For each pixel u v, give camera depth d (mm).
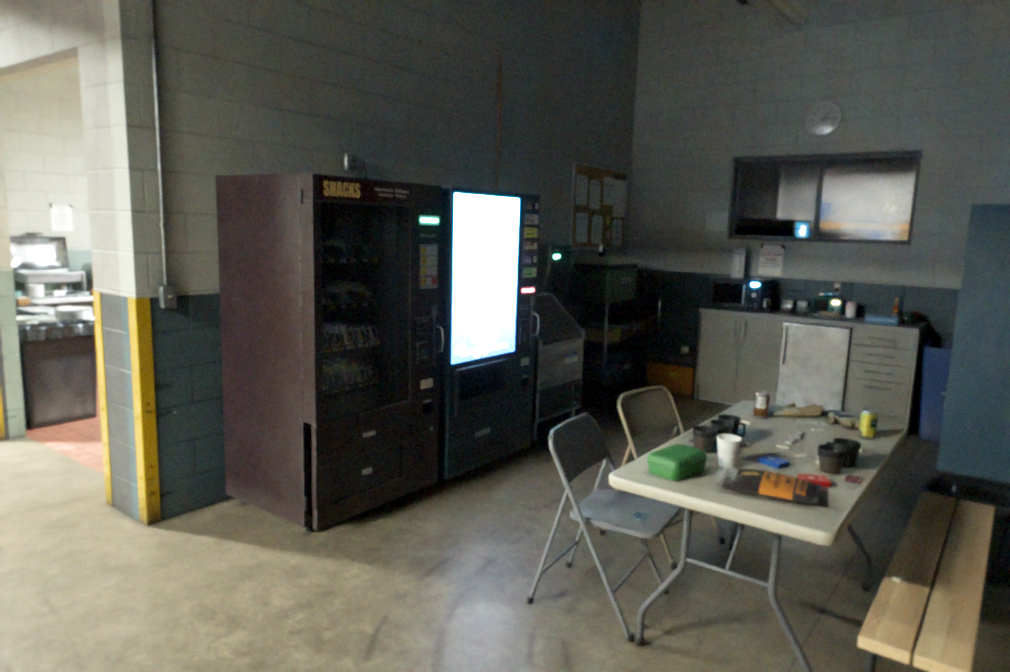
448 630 2798
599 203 7034
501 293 4459
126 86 3337
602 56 6780
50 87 7583
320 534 3621
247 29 3795
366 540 3567
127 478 3747
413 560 3370
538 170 6141
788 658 2686
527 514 3947
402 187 3685
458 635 2766
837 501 2311
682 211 7222
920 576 2417
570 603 3026
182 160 3592
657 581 3239
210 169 3717
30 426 5236
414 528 3723
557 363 5379
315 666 2551
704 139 7007
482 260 4264
